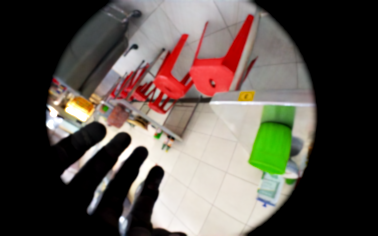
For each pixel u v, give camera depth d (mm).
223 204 888
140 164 89
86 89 977
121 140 77
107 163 69
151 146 1930
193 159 1309
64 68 664
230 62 570
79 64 723
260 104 225
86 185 53
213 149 1226
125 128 3085
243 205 799
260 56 837
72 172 3540
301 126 213
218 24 780
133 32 1211
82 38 731
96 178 59
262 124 274
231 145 1130
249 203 783
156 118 2333
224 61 567
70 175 3308
